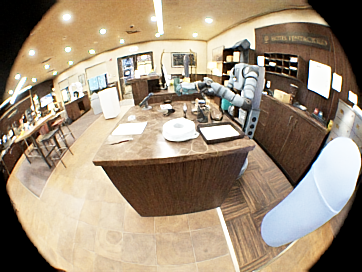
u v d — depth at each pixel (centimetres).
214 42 337.9
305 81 80.2
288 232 33.4
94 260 33.5
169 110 86.0
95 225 68.2
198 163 53.3
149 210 79.1
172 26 244.6
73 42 132.0
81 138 210.7
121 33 225.4
